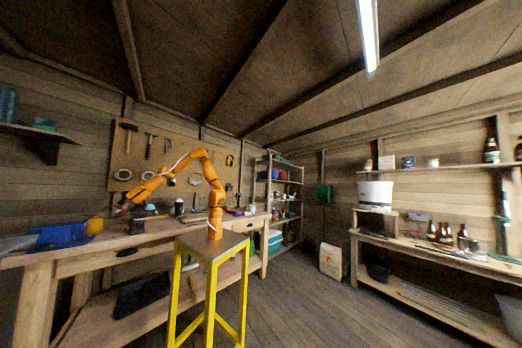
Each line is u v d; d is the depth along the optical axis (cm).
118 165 107.9
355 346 90.6
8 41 72.3
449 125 134.0
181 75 94.3
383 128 150.8
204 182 159.0
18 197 81.5
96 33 70.1
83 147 99.3
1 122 65.1
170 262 138.3
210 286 52.3
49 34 71.8
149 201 126.6
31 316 53.5
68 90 94.9
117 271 111.0
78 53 81.8
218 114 142.9
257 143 228.6
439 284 131.6
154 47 75.8
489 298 111.6
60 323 91.4
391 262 159.4
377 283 137.6
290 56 76.9
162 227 90.4
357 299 130.9
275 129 171.5
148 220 105.2
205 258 55.8
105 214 106.7
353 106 118.1
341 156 213.9
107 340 69.7
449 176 131.9
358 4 48.5
